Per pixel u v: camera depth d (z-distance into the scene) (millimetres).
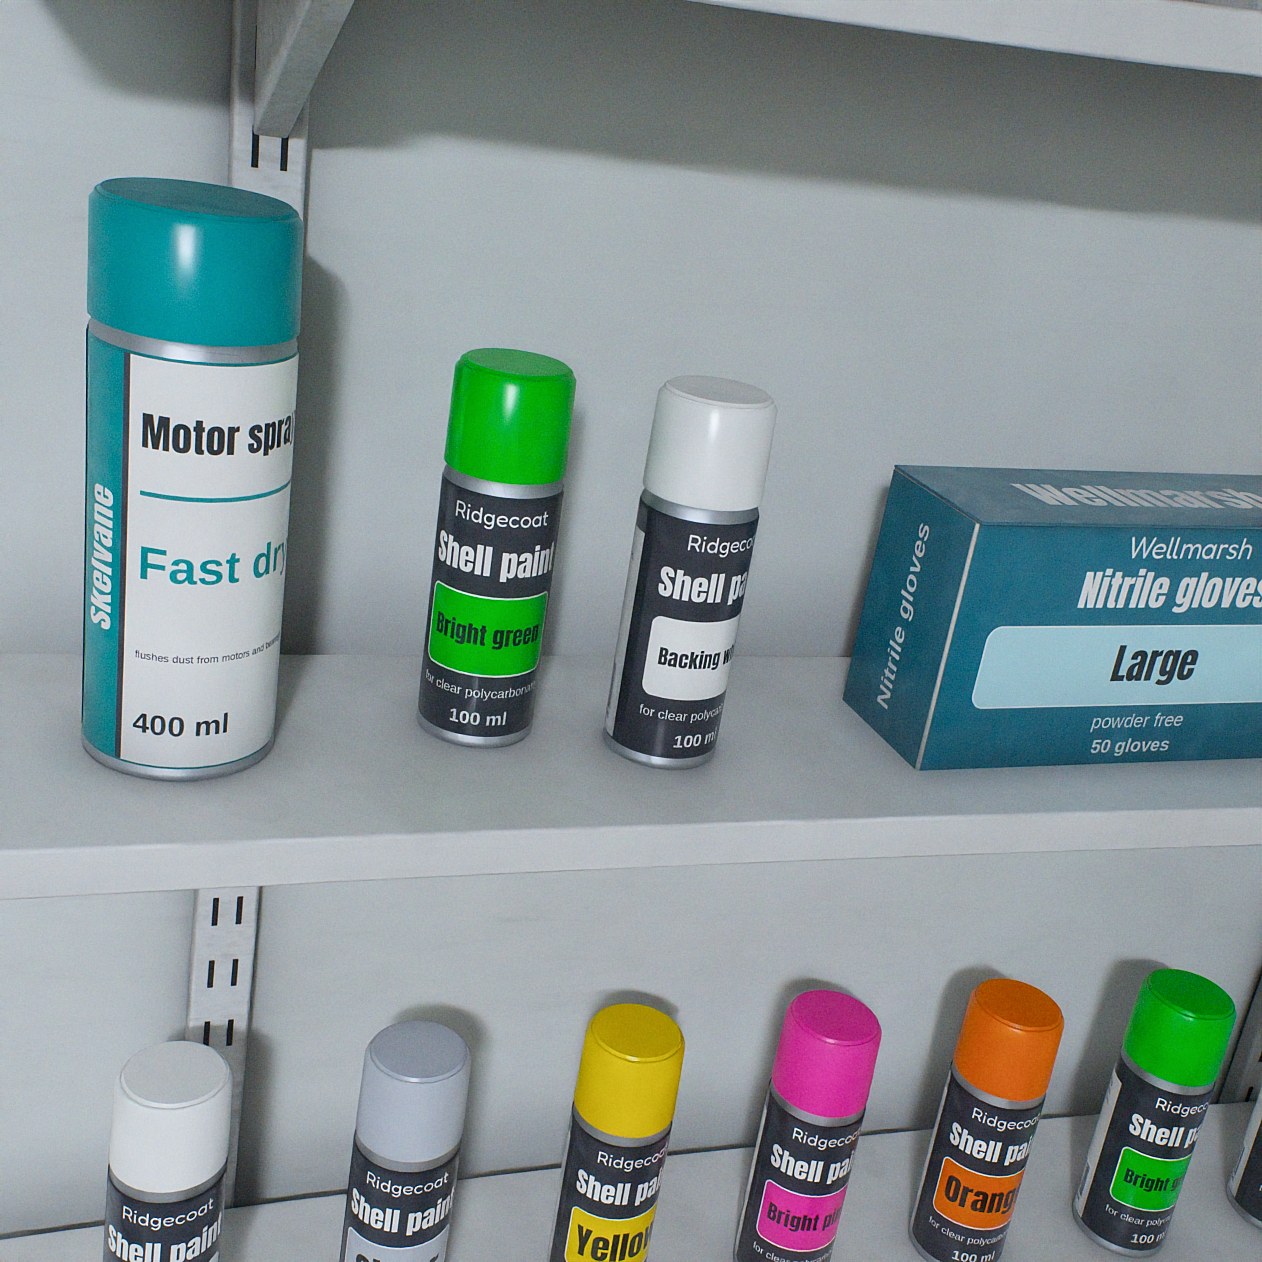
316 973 741
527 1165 828
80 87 562
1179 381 752
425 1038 665
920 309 695
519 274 635
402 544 666
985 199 684
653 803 581
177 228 475
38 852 498
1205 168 710
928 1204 788
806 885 810
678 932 797
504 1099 806
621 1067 672
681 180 639
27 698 587
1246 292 743
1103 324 727
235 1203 780
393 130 598
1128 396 747
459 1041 666
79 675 609
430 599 594
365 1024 761
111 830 513
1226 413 768
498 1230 770
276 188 582
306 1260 738
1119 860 868
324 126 591
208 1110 616
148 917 702
